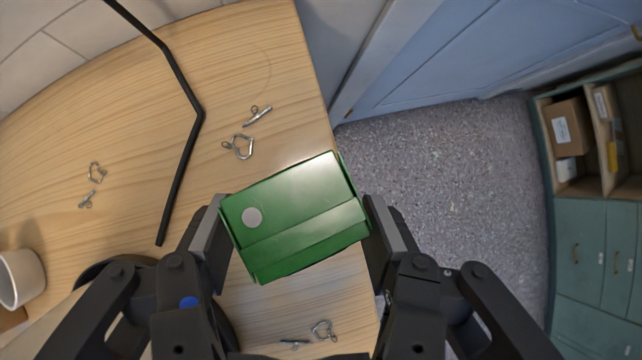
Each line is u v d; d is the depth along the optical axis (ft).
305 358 0.694
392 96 2.691
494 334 0.170
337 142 3.718
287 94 0.687
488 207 3.951
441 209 3.864
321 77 1.625
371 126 3.760
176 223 0.662
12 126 0.592
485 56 1.780
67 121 0.624
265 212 0.298
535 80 3.124
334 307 0.700
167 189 0.660
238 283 0.677
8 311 0.501
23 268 0.509
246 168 0.679
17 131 0.596
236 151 0.670
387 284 0.266
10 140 0.591
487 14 1.030
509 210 3.999
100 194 0.639
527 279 4.073
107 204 0.642
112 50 0.637
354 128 3.739
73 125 0.627
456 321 0.230
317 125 0.694
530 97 4.063
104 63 0.635
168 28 0.654
